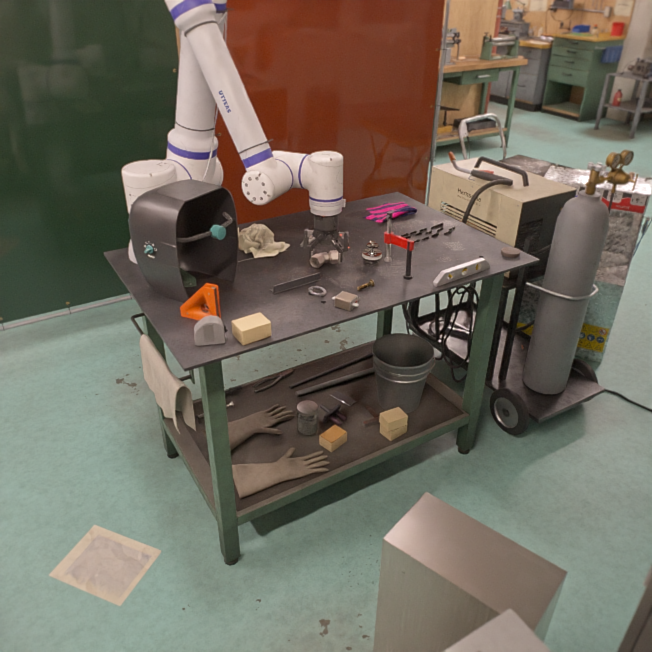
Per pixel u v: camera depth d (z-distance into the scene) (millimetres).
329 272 1872
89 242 2931
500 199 2308
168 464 2360
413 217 2271
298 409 2143
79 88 2608
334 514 2155
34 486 2258
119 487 2257
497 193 2313
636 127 6602
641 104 6466
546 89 7573
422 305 3449
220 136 3031
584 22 7431
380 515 2153
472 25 5958
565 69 7250
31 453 2406
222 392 1617
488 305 2053
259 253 1980
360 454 2116
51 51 2493
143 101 2767
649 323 3298
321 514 2155
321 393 2409
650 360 2995
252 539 2061
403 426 2184
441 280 1796
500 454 2421
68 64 2546
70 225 2848
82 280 2998
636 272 3831
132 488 2253
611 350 3068
